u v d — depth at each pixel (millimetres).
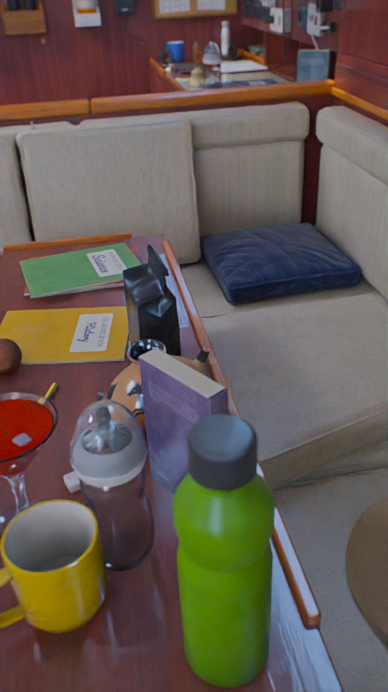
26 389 893
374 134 1541
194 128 1816
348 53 1813
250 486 428
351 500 1051
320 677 520
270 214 2016
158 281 843
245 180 1938
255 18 2989
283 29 2502
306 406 1128
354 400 1140
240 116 1831
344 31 1819
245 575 447
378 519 990
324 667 527
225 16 3188
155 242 1346
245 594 453
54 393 882
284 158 1932
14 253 1324
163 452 682
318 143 2021
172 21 3154
